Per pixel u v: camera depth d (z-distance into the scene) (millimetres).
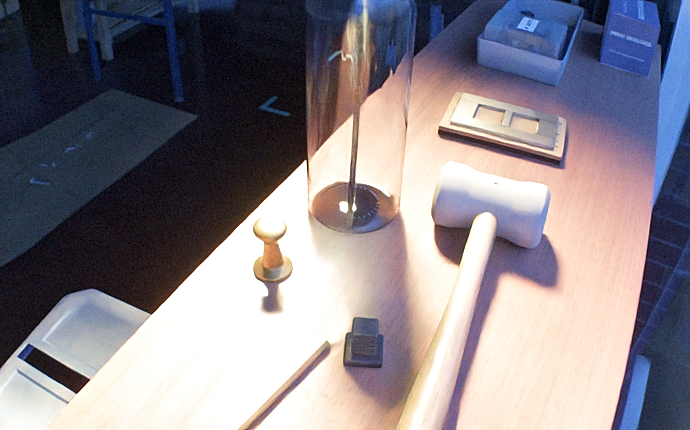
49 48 3440
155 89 2934
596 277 471
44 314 1790
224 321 433
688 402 1544
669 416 1513
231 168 2405
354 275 472
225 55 3230
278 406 379
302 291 458
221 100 2833
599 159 605
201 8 3837
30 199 2233
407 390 390
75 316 828
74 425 357
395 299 453
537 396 384
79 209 2200
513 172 581
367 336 389
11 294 1847
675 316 1813
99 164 2420
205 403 379
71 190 2285
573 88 730
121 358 403
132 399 377
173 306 443
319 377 398
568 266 481
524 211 464
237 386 390
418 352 415
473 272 430
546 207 463
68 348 782
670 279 1341
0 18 4002
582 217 530
